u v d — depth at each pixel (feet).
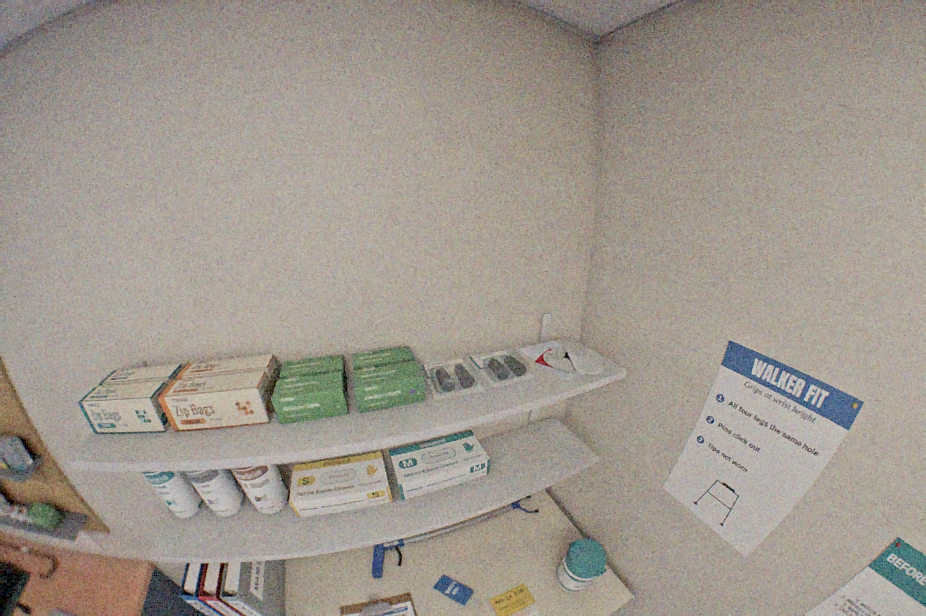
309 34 1.128
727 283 1.431
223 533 1.272
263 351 1.640
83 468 0.574
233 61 0.991
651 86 1.599
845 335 0.777
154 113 0.860
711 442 1.537
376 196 1.676
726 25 0.921
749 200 1.208
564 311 2.635
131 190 0.937
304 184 1.465
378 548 2.452
